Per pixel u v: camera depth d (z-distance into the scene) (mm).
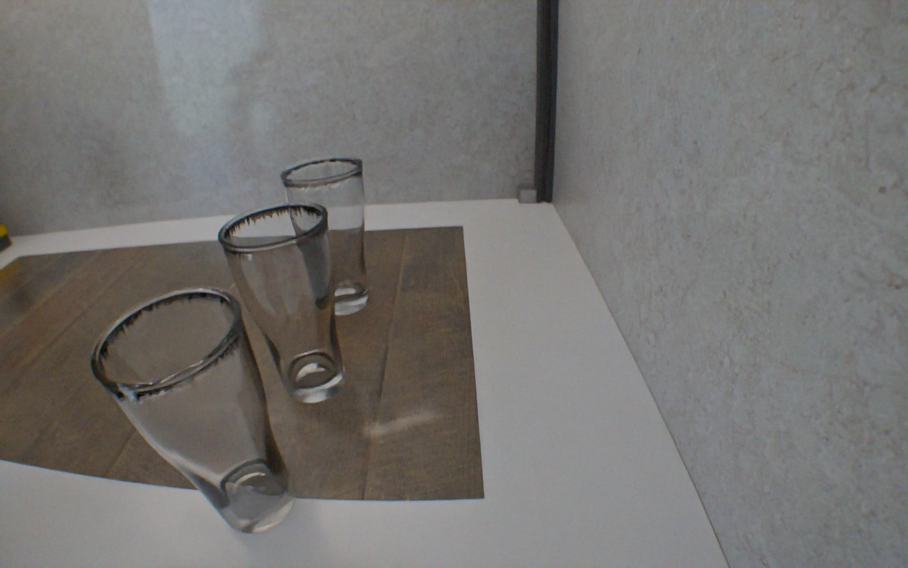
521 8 659
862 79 144
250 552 272
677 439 338
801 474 190
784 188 206
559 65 669
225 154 771
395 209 807
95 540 265
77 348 473
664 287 366
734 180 253
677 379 343
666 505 293
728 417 265
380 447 358
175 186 798
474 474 332
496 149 782
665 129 343
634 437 352
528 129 764
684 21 286
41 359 452
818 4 159
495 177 809
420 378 430
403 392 414
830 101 165
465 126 760
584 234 608
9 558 237
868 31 135
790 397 204
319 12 654
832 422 171
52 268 676
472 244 673
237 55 682
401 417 387
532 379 422
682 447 329
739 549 236
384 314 525
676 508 290
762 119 218
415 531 291
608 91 467
